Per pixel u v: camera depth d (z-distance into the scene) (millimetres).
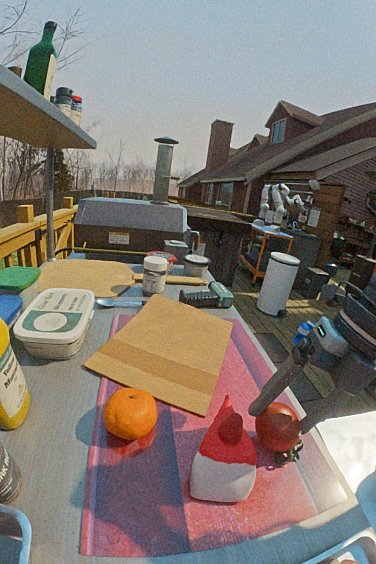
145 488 197
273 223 3076
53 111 306
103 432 252
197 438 263
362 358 166
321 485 199
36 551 109
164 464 226
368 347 163
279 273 2344
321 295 264
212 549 143
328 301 256
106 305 526
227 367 397
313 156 6474
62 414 266
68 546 125
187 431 272
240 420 192
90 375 340
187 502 187
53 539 127
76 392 305
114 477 203
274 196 2948
